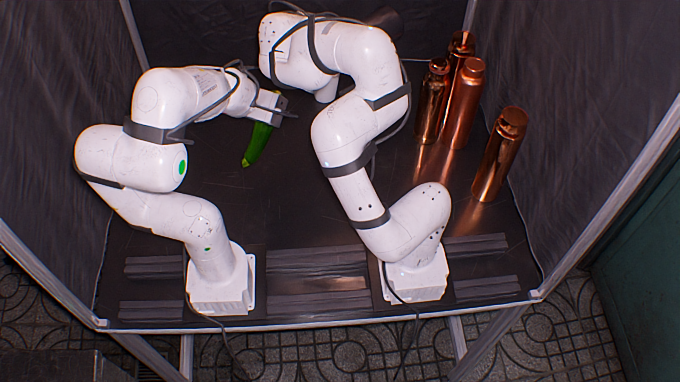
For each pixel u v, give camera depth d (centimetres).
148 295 100.9
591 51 78.2
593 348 180.0
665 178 145.9
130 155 57.4
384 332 185.3
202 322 93.6
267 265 102.1
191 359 157.1
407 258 90.5
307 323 98.6
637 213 163.7
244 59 144.7
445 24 140.1
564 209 93.5
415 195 78.7
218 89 68.2
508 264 107.7
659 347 150.7
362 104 69.3
